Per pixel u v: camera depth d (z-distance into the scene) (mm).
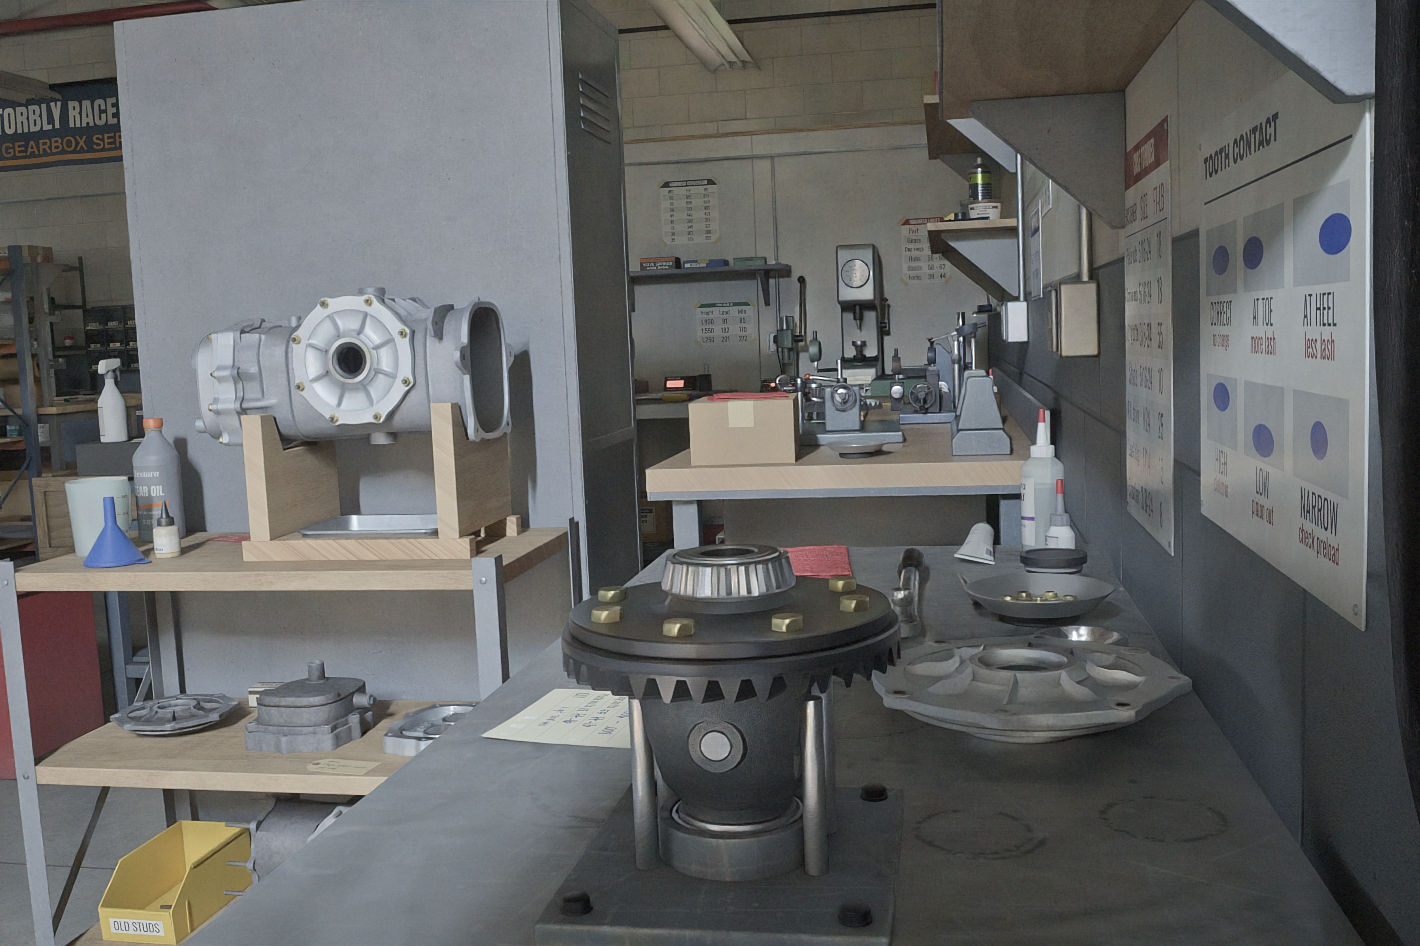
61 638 3774
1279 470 798
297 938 639
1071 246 2078
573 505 2494
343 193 2508
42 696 3679
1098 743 885
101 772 2198
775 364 6251
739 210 6200
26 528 9127
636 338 6357
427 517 2386
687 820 683
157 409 2629
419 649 2585
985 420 2487
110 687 4577
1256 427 856
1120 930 611
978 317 6059
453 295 2491
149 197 2581
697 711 638
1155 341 1260
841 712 985
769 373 6261
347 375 2170
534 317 2468
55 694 3738
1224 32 926
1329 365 688
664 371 6351
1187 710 949
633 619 661
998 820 756
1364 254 624
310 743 2248
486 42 2425
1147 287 1301
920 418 3334
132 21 2546
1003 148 3480
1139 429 1379
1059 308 1726
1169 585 1225
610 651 630
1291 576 775
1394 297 307
